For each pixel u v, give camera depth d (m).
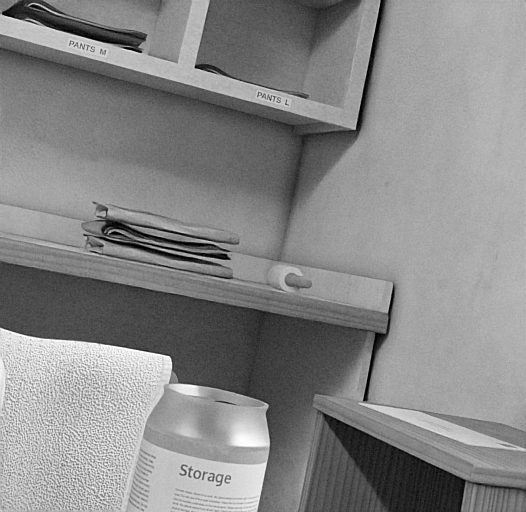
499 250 1.796
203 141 2.581
